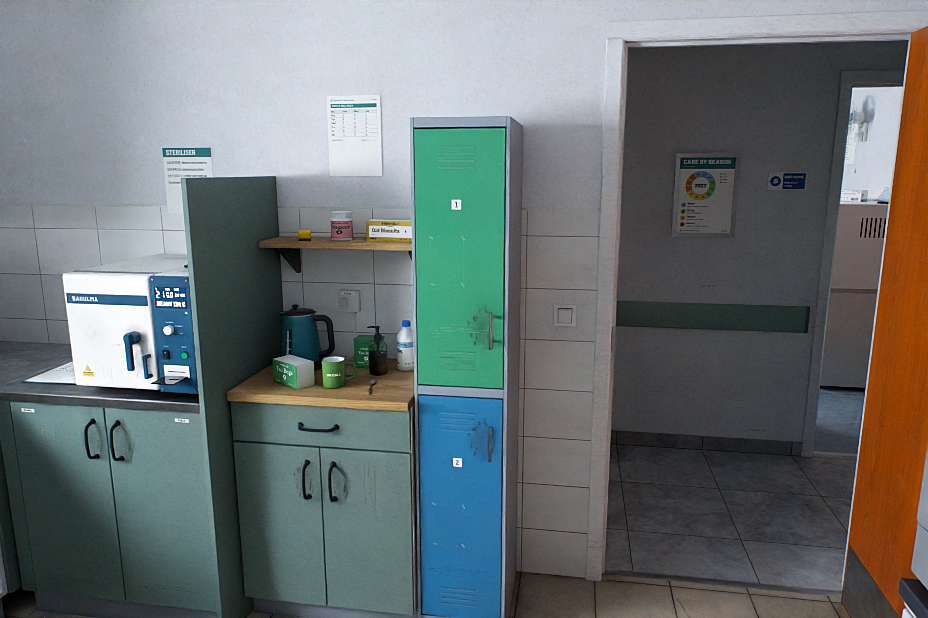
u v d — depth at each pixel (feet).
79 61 8.728
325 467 7.497
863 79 11.334
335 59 8.166
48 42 8.748
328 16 8.079
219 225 7.254
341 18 8.057
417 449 7.372
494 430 7.169
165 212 8.944
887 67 11.274
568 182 7.988
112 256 9.206
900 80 11.246
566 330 8.344
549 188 8.039
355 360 8.336
